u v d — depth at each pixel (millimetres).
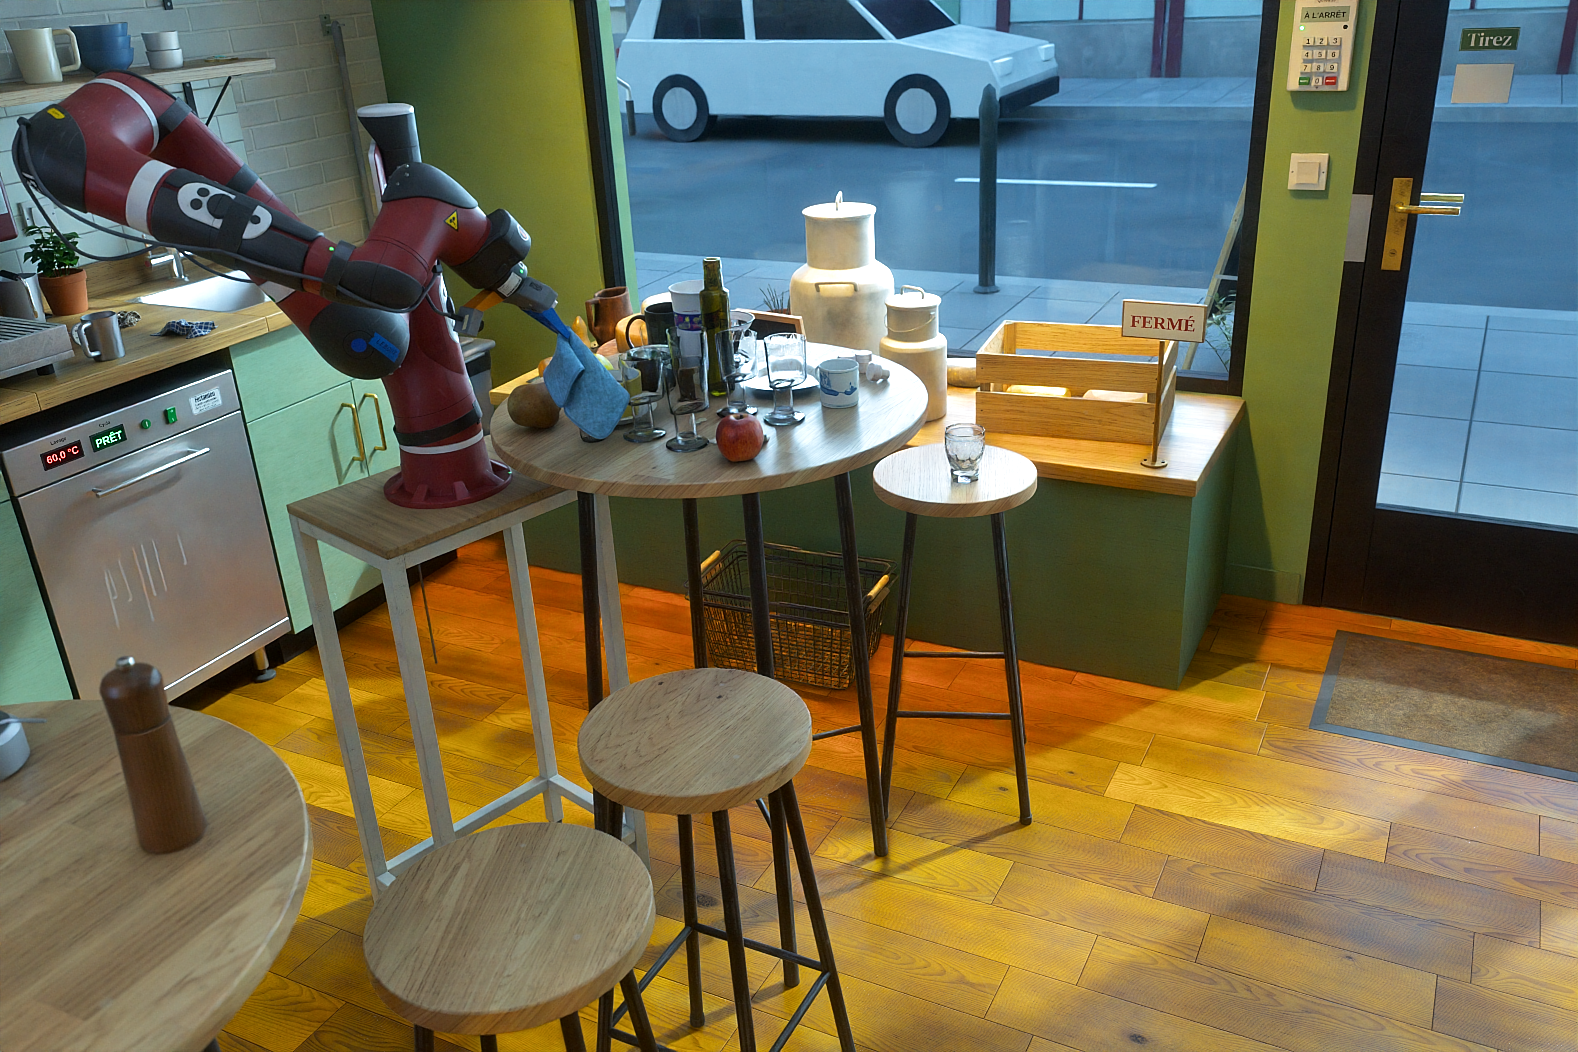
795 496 3495
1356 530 3426
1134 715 3119
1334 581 3504
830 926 2515
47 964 1052
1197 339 2902
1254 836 2696
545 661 3494
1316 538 3481
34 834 1210
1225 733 3033
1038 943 2447
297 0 3944
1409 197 3073
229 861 1158
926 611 3447
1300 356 3322
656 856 2732
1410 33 2953
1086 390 3472
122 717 1119
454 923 1492
